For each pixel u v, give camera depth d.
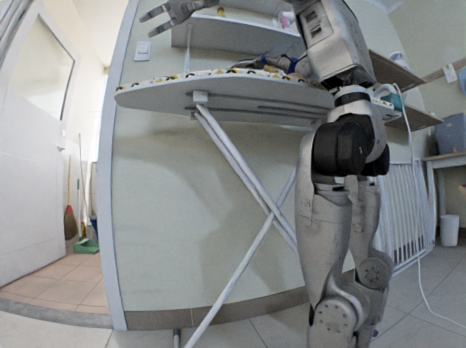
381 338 0.447
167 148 0.761
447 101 1.144
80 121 2.024
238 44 0.837
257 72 0.468
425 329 0.391
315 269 0.312
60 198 1.404
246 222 0.805
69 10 1.294
